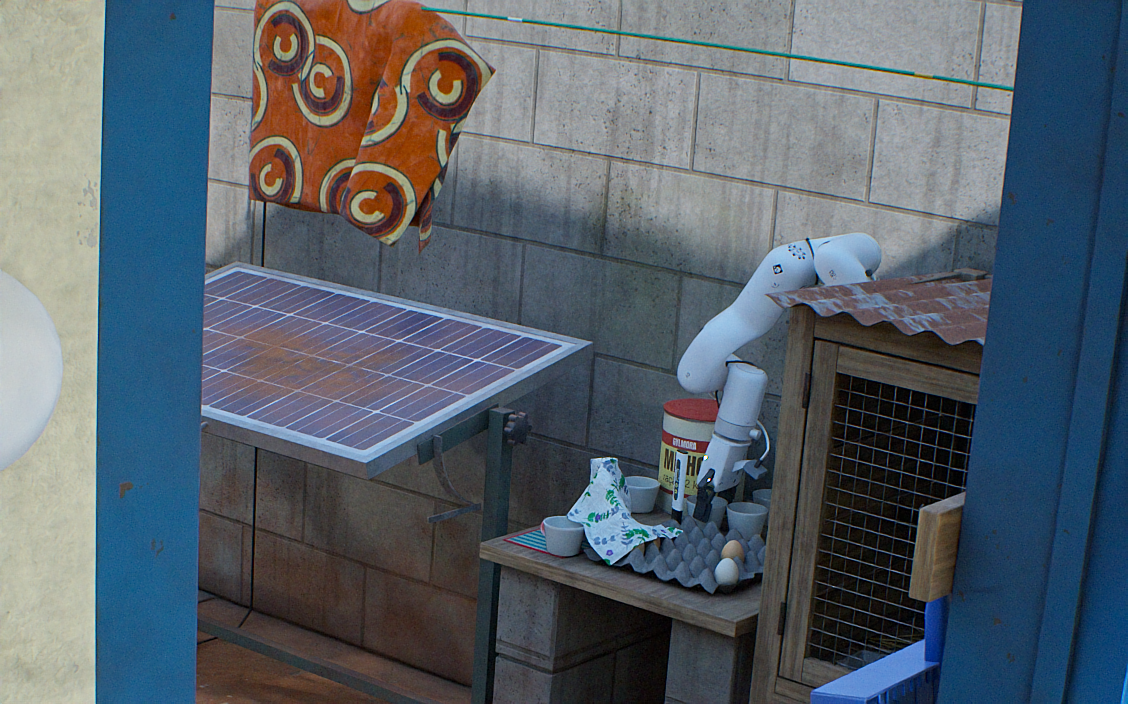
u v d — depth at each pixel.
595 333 4.702
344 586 5.346
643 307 4.608
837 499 3.910
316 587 5.407
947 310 3.703
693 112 4.420
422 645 5.226
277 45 3.949
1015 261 1.556
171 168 0.749
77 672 0.777
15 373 0.536
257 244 5.276
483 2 4.688
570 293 4.720
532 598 4.153
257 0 3.954
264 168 4.029
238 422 4.246
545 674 4.175
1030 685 1.625
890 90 4.129
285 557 5.453
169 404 0.778
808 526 3.721
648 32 4.442
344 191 3.929
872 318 3.522
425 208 3.826
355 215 3.831
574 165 4.636
